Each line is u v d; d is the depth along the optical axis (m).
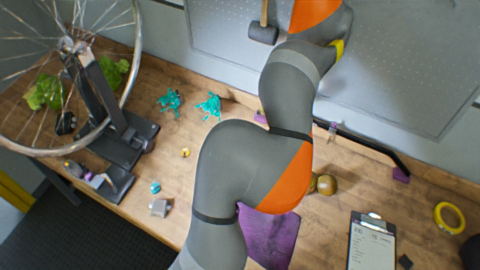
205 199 0.494
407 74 0.801
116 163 1.059
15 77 1.587
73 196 1.856
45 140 1.147
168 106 1.248
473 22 0.638
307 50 0.570
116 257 1.749
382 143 1.041
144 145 1.050
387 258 0.876
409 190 1.012
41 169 1.564
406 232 0.926
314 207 0.980
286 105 0.537
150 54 1.343
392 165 1.061
